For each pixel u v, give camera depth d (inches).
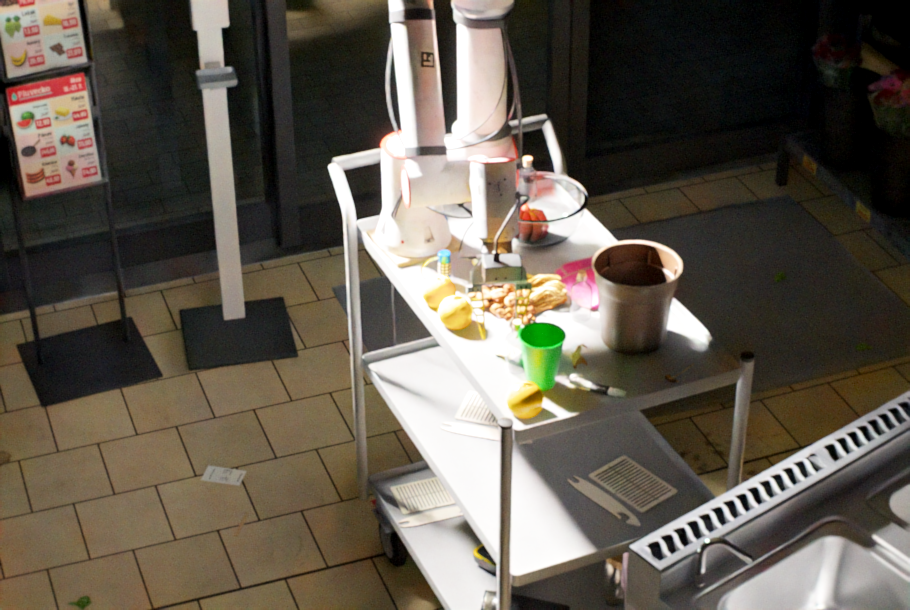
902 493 111.62
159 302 193.25
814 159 203.42
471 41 125.49
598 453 133.93
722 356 121.75
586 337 124.37
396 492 150.59
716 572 104.63
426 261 129.41
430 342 146.60
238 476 166.72
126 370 181.60
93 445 171.22
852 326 186.33
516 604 133.85
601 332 123.37
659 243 201.59
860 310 188.91
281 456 169.35
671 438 170.62
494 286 130.34
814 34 212.60
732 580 104.60
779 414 173.54
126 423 174.25
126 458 169.38
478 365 121.67
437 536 145.73
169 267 199.22
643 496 129.19
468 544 144.79
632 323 120.53
